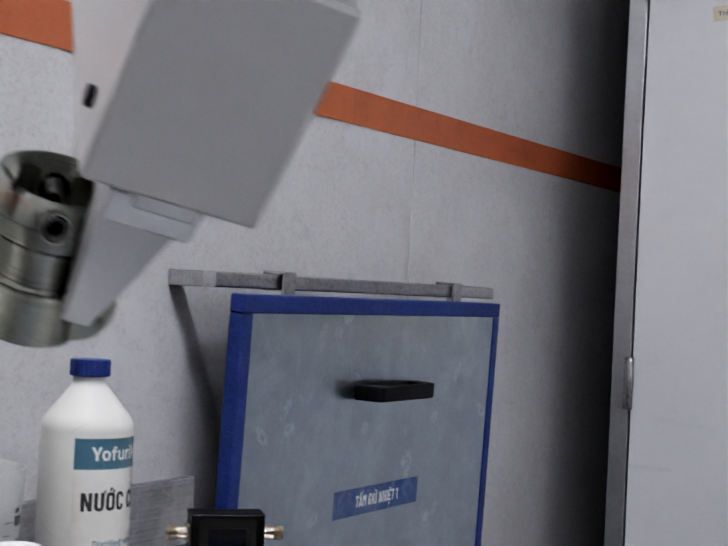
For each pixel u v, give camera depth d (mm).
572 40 2983
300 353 1889
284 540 1892
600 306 3202
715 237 2682
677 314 2714
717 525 2668
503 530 2769
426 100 2406
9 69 1538
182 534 1464
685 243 2710
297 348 1882
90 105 364
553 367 2966
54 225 424
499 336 2715
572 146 3009
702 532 2682
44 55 1585
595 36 3101
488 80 2623
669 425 2717
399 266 2345
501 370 2730
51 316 433
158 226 383
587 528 3183
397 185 2327
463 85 2530
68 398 1346
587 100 3076
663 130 2736
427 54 2402
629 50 2773
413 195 2378
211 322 1883
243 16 339
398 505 2175
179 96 348
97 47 377
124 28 352
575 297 3062
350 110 2180
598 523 3246
